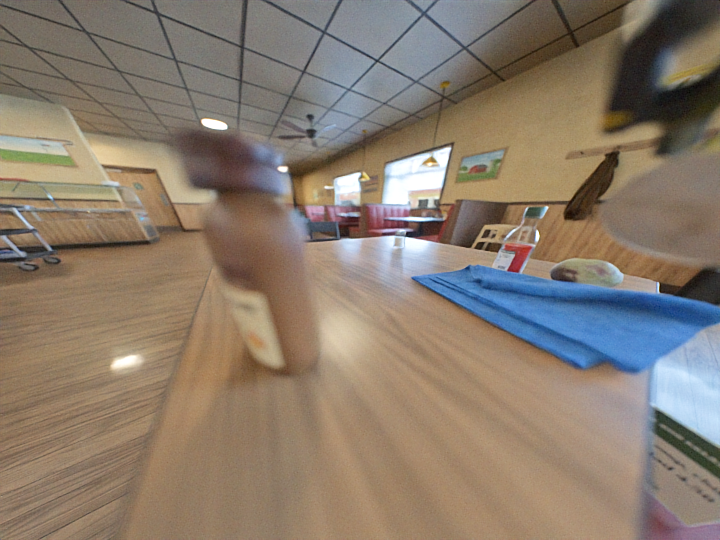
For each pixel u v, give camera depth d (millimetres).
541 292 250
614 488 87
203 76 2196
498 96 2289
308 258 114
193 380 138
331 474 90
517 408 121
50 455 540
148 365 852
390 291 294
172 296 1515
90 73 2171
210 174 79
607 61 1636
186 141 73
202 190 105
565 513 79
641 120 90
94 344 977
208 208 88
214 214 85
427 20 1515
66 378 782
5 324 1131
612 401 127
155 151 4525
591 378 144
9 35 1699
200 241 4007
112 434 592
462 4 1395
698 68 1350
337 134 3838
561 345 171
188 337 184
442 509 80
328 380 139
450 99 2580
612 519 78
